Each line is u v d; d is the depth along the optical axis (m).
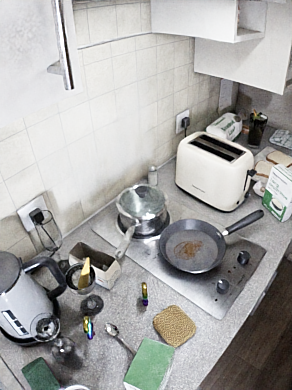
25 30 0.249
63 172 0.773
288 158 1.152
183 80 1.021
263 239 0.848
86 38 0.623
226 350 1.399
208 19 0.638
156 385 0.377
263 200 0.956
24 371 0.532
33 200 0.723
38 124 0.640
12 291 0.512
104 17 0.628
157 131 1.039
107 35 0.666
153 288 0.738
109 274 0.706
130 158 0.985
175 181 1.053
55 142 0.705
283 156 1.164
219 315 0.661
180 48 0.918
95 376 0.560
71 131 0.731
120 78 0.777
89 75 0.689
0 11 0.217
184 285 0.734
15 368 0.562
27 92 0.290
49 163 0.720
